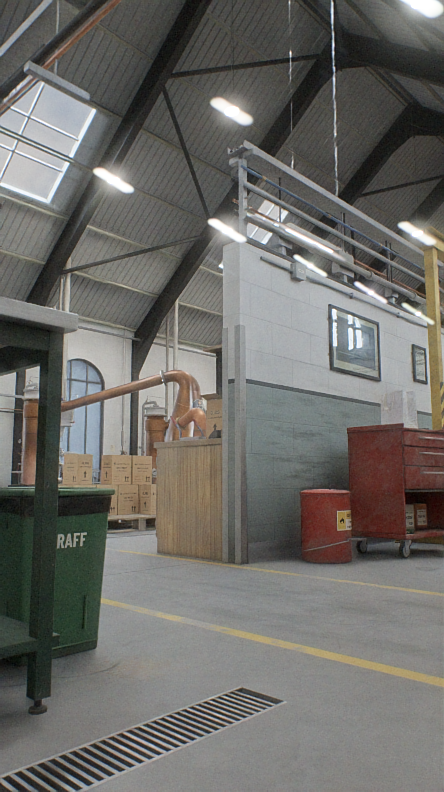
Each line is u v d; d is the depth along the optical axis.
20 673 1.564
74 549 1.752
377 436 4.049
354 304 4.860
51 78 2.640
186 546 3.975
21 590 1.632
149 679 1.517
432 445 4.106
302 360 4.253
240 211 4.029
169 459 4.181
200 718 1.270
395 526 3.881
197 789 0.978
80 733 1.194
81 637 1.754
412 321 5.560
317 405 4.336
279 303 4.118
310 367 4.318
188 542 3.965
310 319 4.376
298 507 4.055
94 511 1.804
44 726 1.227
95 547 1.805
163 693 1.418
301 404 4.194
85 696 1.398
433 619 2.173
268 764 1.064
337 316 4.629
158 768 1.049
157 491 4.240
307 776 1.021
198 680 1.510
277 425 3.973
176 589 2.767
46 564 1.335
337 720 1.259
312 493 3.701
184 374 14.739
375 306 5.076
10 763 1.067
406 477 3.860
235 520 3.649
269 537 3.804
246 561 3.621
